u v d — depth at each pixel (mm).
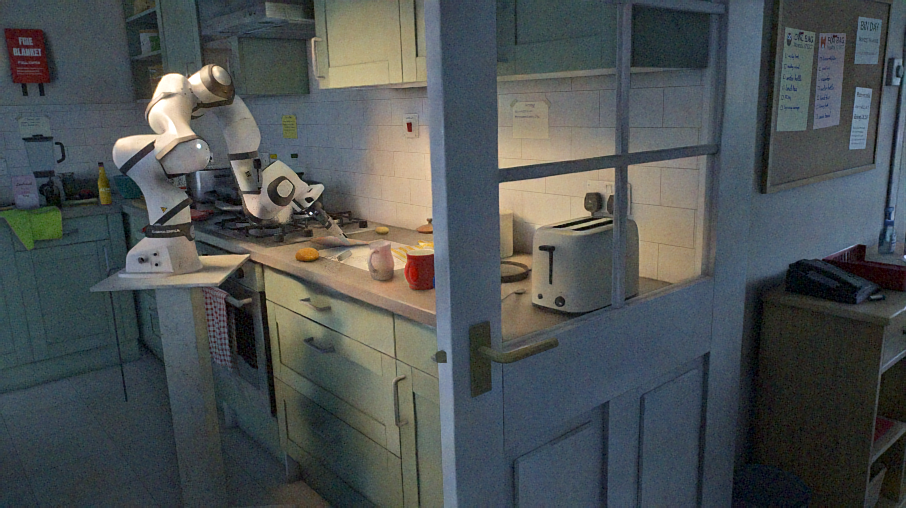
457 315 1032
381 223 2778
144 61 4097
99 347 3708
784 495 2027
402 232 2561
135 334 3759
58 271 3472
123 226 3638
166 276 1860
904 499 2173
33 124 3784
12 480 2616
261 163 3545
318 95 2988
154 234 1871
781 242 2102
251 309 2422
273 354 2394
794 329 1973
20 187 3485
